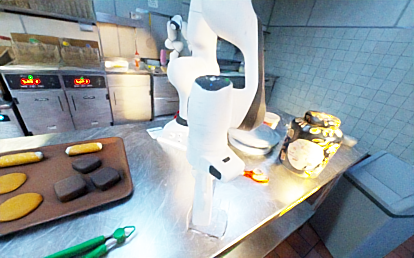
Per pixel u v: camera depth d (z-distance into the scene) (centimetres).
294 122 68.1
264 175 64.9
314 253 128.1
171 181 57.4
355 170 116.5
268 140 78.5
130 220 43.8
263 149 80.4
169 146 75.5
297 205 132.2
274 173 68.5
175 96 235.1
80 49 197.5
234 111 35.8
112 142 71.7
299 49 318.6
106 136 75.9
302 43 312.3
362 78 249.0
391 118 230.2
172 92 229.7
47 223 40.5
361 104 254.5
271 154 80.9
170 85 223.2
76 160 55.8
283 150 73.3
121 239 38.2
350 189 116.7
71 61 196.5
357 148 99.1
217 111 27.9
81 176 50.3
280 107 372.0
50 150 61.7
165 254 38.0
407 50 209.2
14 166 53.7
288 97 352.4
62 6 181.9
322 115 64.0
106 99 194.2
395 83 222.0
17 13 180.0
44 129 176.8
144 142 75.7
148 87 213.4
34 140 66.9
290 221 118.7
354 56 252.7
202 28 53.2
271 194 58.2
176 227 43.8
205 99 27.2
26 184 48.6
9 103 152.3
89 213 44.0
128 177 53.8
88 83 177.5
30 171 52.8
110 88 191.1
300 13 307.2
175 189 54.6
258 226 47.3
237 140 84.8
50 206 43.8
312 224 147.0
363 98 251.5
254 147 80.9
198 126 29.4
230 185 59.4
